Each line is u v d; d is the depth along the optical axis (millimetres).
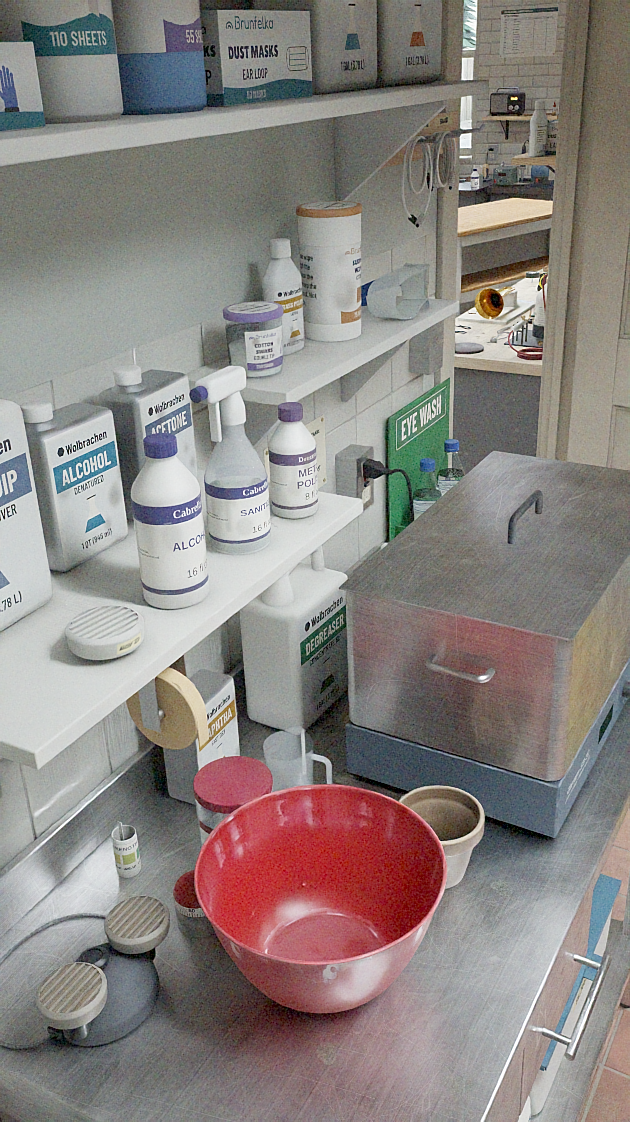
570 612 1326
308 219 1506
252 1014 1184
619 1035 2152
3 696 949
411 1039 1148
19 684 966
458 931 1282
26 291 1167
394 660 1417
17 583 1050
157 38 1050
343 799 1303
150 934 1188
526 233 6576
